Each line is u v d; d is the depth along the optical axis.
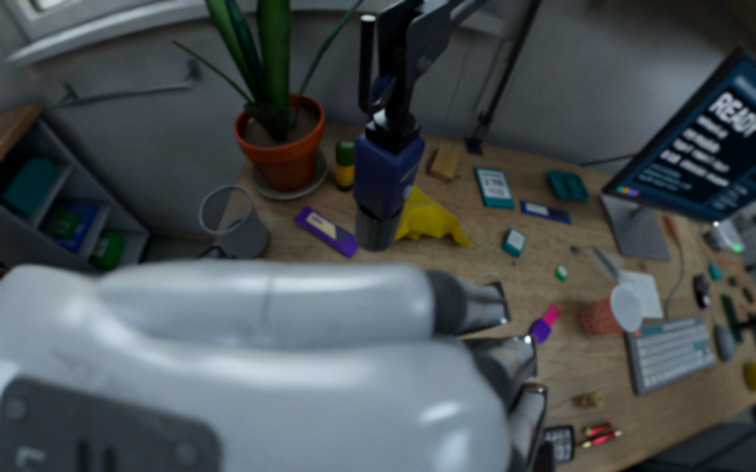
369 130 0.176
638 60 0.358
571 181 0.577
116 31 0.323
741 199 0.329
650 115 0.455
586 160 0.631
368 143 0.182
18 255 0.459
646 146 0.308
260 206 0.475
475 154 0.581
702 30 0.254
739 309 0.440
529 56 0.424
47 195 0.585
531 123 0.564
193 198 0.921
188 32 0.402
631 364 0.368
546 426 0.327
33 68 0.373
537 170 0.582
